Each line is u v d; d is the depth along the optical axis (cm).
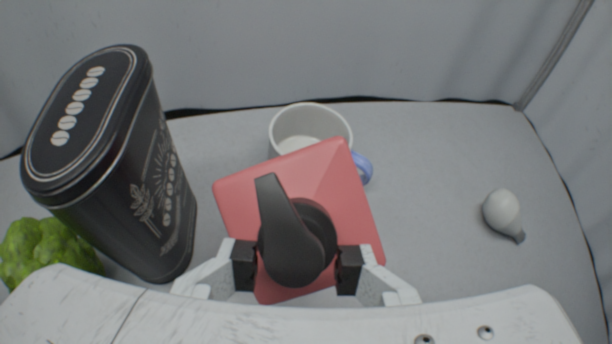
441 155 42.3
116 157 12.9
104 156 11.8
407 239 34.0
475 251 34.1
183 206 26.6
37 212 27.7
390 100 149.8
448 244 34.2
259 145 38.6
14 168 30.0
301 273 9.4
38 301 5.2
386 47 38.5
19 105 25.3
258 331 6.5
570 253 35.5
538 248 35.4
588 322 27.2
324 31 34.1
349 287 11.3
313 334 6.6
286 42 33.8
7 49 17.4
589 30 28.0
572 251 35.8
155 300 7.0
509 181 42.0
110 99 13.5
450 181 39.8
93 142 11.8
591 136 35.2
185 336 6.0
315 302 28.8
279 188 9.6
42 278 6.1
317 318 7.1
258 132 39.8
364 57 39.7
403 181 38.6
